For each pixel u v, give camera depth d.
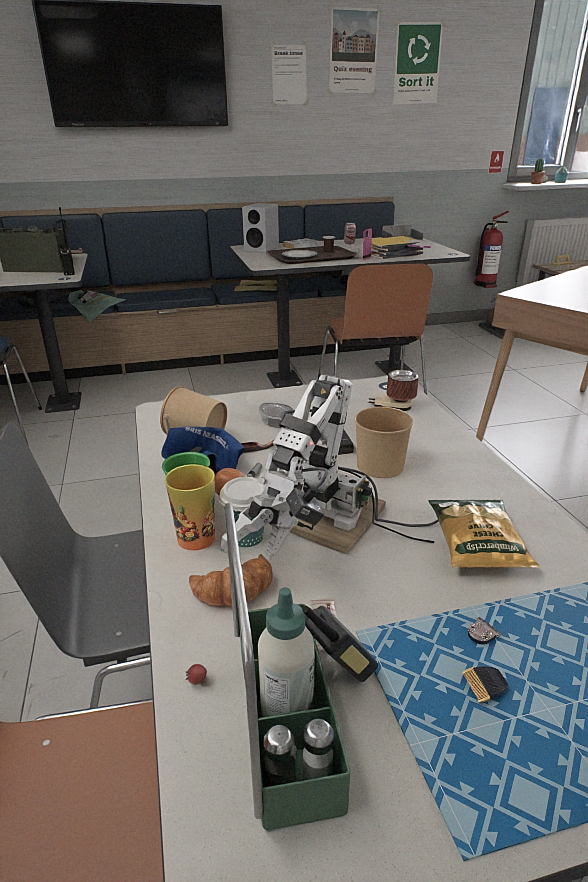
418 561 0.950
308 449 0.874
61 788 0.932
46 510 1.314
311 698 0.658
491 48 3.695
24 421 3.081
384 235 3.566
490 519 0.969
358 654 0.699
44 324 3.036
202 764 0.653
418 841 0.583
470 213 4.158
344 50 3.498
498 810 0.605
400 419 1.204
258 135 3.593
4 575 2.026
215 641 0.807
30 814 0.898
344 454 1.260
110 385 3.498
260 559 0.890
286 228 3.832
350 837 0.586
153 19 3.140
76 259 3.130
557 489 2.464
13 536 1.073
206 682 0.748
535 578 0.913
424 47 3.597
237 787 0.631
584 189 4.289
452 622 0.830
